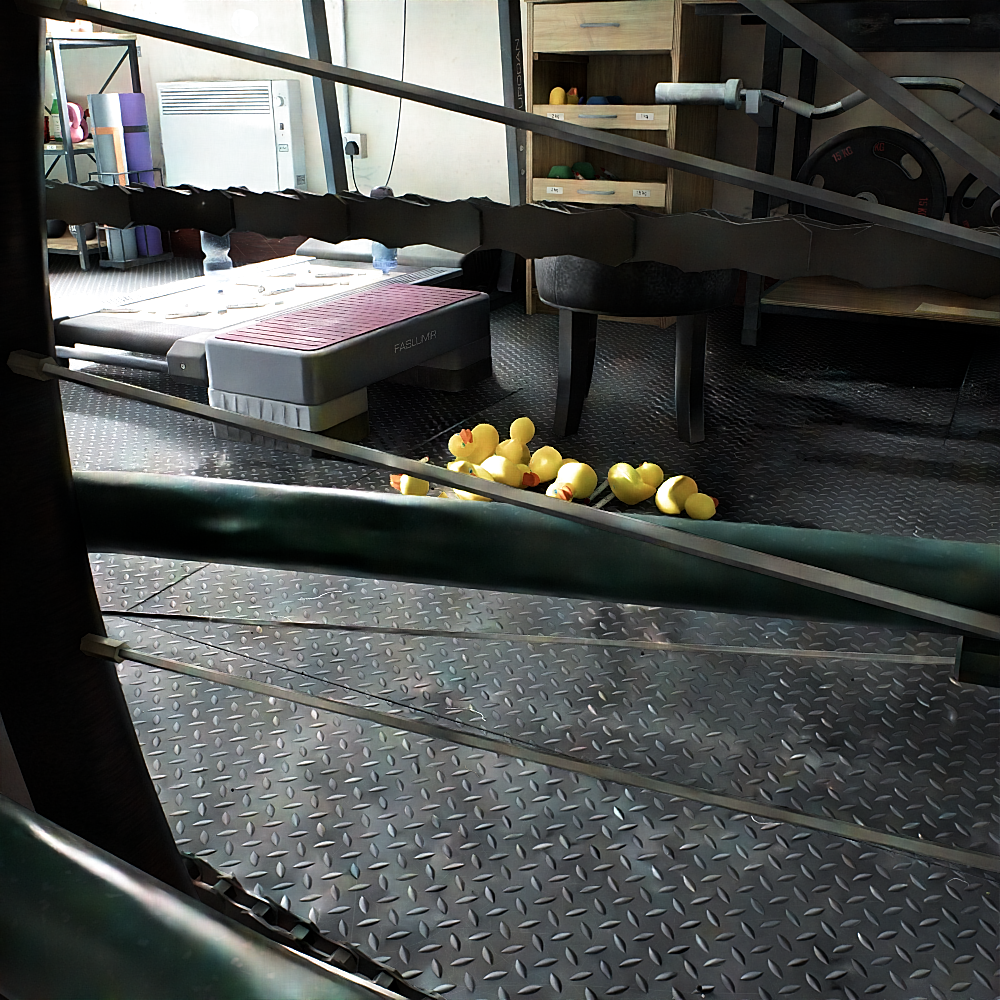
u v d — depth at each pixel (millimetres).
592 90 3097
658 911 833
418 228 162
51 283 3615
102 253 4277
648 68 2996
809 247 135
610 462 1836
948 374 2390
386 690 1146
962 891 847
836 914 827
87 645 172
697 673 1175
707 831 924
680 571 167
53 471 164
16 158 141
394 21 3376
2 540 161
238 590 1376
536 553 177
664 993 756
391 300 2225
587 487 1614
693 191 2864
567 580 176
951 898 840
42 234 153
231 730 1075
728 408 2139
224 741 1056
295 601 1346
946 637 1245
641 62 2999
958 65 2661
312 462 1845
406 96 115
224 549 203
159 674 1178
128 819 183
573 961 785
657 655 1213
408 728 149
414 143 3499
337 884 864
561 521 178
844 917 823
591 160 3175
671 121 2639
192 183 3890
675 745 1047
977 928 808
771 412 2112
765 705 1113
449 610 1321
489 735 1065
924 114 71
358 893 854
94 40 3684
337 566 195
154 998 84
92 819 179
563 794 975
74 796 177
